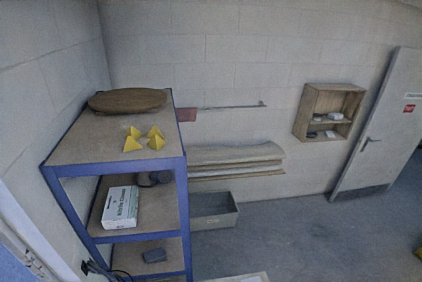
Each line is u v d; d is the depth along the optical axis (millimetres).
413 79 1855
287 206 2727
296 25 1621
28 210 550
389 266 1984
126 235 874
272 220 2535
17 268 585
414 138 2358
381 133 2193
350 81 1987
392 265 1991
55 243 657
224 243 2266
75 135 793
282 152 1994
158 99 1013
